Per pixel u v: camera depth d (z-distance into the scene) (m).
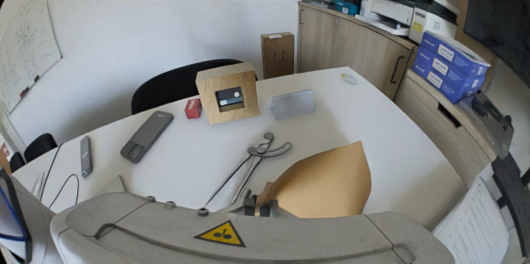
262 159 0.345
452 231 0.155
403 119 0.406
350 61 0.959
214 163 0.341
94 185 0.288
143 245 0.052
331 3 0.927
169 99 0.546
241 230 0.077
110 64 1.143
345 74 0.552
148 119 0.431
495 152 0.218
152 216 0.073
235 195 0.281
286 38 1.401
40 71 0.678
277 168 0.329
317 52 1.346
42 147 0.378
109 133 0.419
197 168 0.333
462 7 0.405
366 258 0.057
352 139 0.369
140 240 0.055
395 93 0.694
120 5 0.860
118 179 0.293
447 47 0.331
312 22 1.264
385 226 0.078
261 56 1.617
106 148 0.375
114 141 0.393
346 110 0.438
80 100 1.182
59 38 0.677
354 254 0.059
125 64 1.213
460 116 0.337
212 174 0.324
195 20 1.210
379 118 0.412
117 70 1.211
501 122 0.254
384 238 0.067
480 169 0.269
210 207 0.276
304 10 1.314
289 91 0.505
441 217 0.212
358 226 0.082
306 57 1.565
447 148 0.405
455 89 0.345
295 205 0.161
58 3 0.453
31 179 0.248
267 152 0.357
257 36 1.469
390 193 0.271
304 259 0.059
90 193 0.271
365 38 0.774
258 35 1.465
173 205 0.087
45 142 0.372
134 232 0.056
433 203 0.237
